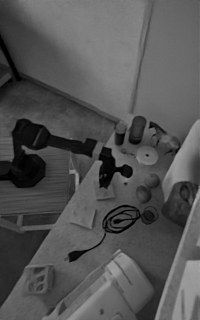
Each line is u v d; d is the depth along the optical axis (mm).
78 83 1922
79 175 1703
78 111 2127
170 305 399
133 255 815
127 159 1016
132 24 1216
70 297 682
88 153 734
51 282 758
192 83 820
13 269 1459
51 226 1457
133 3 1131
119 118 1987
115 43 1370
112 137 1079
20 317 734
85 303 519
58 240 844
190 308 339
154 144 1055
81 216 864
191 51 728
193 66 765
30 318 731
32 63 2060
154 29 735
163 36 737
